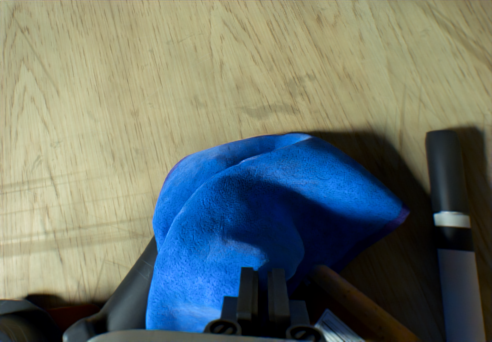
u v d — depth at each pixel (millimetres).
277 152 228
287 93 283
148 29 325
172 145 288
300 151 229
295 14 303
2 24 358
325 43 290
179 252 204
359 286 234
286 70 289
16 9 361
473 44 268
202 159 248
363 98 271
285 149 229
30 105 323
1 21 359
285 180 239
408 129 258
